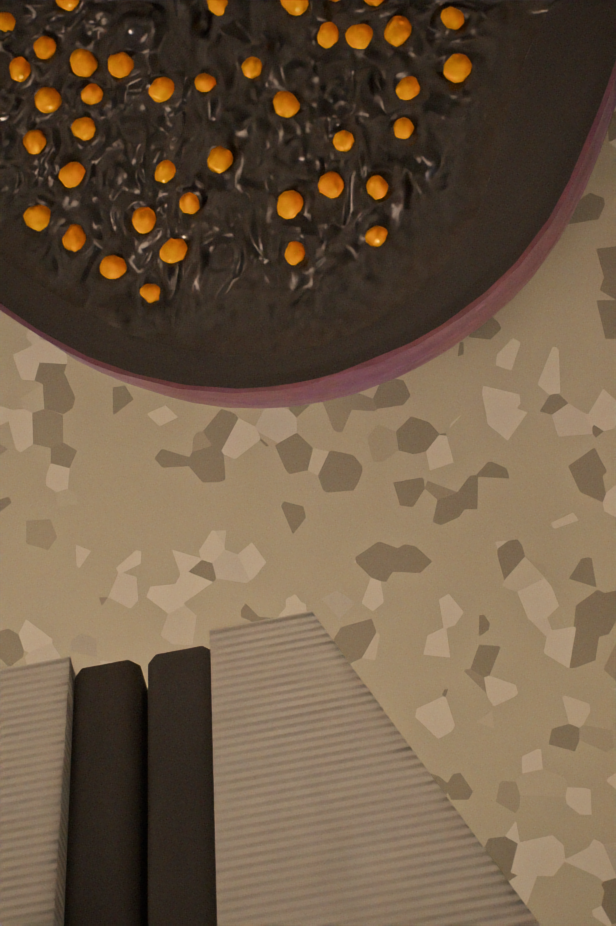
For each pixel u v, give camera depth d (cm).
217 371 13.3
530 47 12.9
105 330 13.4
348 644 16.1
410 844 5.9
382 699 16.0
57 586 16.5
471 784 15.9
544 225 12.9
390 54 13.1
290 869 5.9
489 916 5.6
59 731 6.6
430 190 13.0
